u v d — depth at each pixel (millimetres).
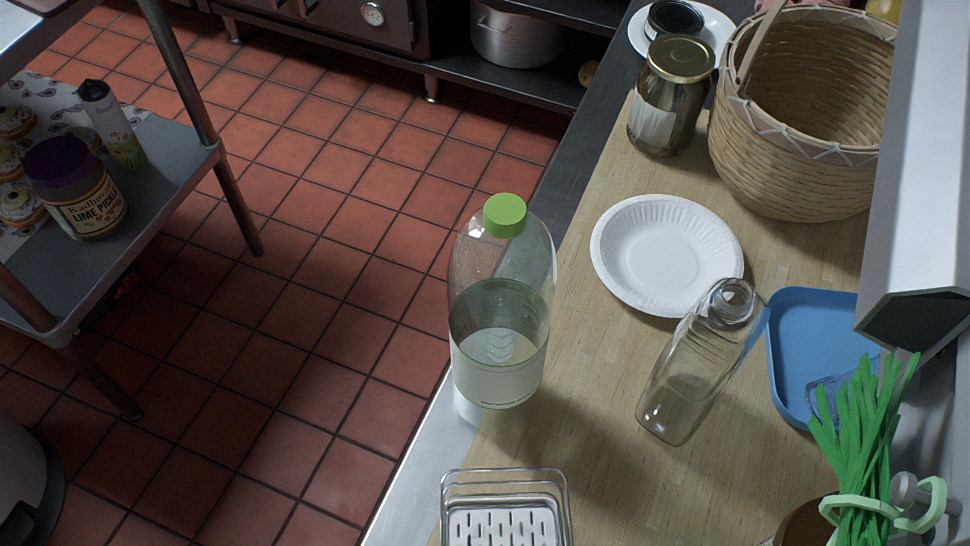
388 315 1810
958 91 217
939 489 158
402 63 2112
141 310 1817
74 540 1500
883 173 228
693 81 843
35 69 2332
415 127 2188
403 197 2030
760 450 729
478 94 2271
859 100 921
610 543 677
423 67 2081
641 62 1073
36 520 1507
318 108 2234
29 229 1432
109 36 2428
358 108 2236
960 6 242
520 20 1918
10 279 1178
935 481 160
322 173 2080
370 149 2135
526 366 620
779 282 845
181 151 1555
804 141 734
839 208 806
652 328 809
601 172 943
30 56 1048
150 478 1574
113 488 1561
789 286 810
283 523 1520
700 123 995
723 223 864
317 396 1684
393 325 1794
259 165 2097
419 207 2009
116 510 1535
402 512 697
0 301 1338
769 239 881
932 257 185
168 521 1522
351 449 1612
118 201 1404
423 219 1987
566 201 920
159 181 1506
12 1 1062
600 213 904
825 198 792
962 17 238
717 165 872
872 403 184
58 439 1624
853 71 907
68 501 1545
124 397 1560
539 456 725
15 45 1021
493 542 667
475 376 634
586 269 855
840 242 879
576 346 796
